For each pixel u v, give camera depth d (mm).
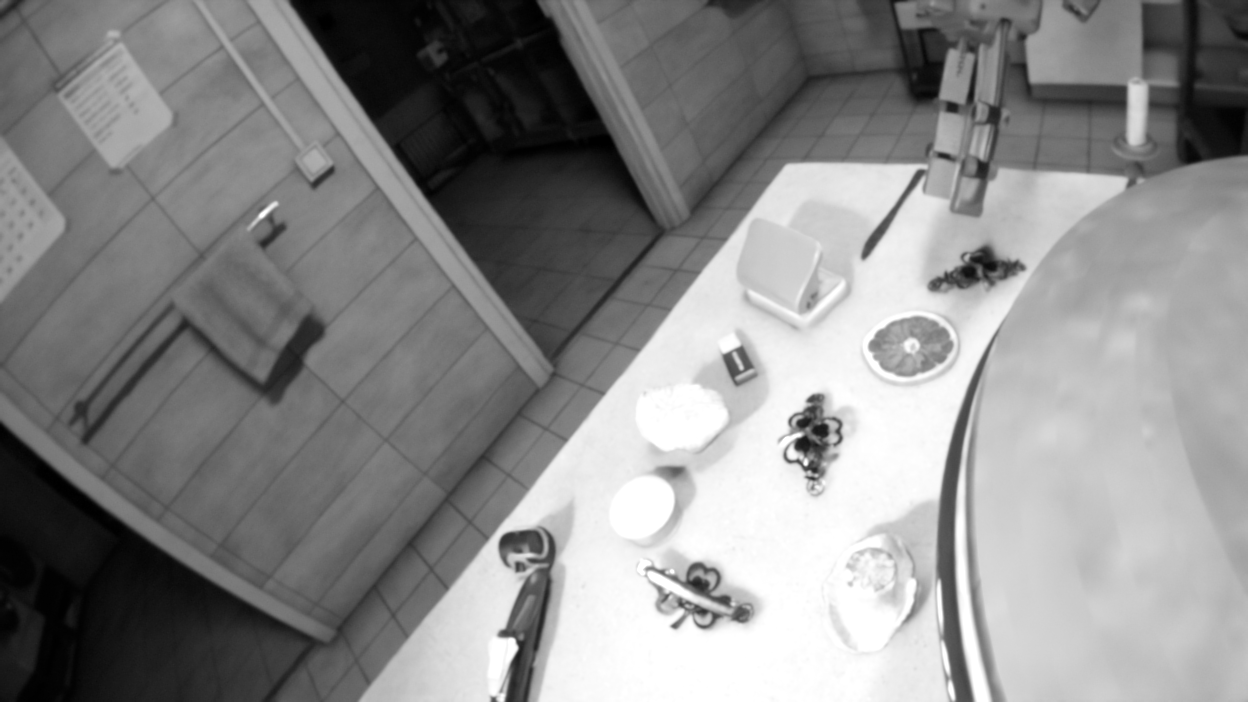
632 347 1947
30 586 2210
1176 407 85
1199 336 90
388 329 1578
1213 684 51
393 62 5197
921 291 492
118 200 979
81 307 945
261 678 1505
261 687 1472
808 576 356
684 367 573
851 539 360
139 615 2182
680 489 464
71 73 822
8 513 2397
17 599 2008
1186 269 102
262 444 1339
